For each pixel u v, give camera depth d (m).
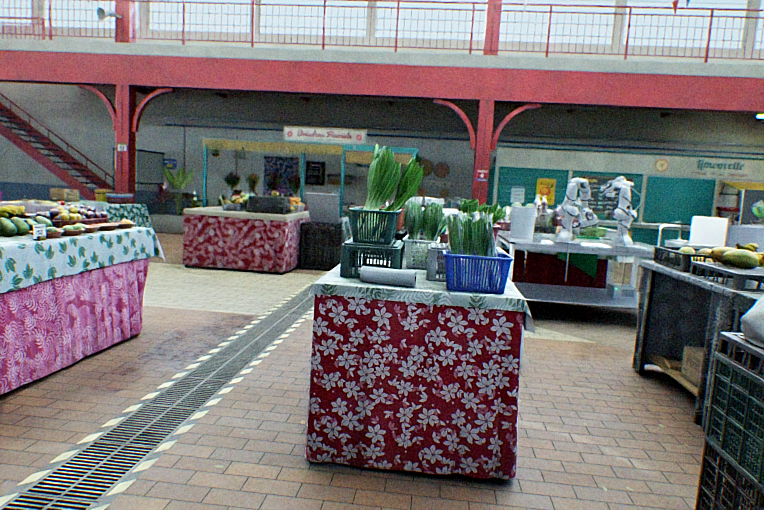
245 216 8.272
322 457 2.698
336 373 2.650
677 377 3.951
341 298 2.610
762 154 14.423
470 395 2.592
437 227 3.271
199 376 3.843
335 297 2.612
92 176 16.286
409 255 3.236
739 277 3.152
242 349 4.514
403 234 3.840
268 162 15.866
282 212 8.294
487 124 11.790
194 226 8.388
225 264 8.381
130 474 2.533
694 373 3.791
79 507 2.265
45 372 3.593
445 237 3.799
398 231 3.825
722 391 2.308
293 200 9.345
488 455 2.610
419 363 2.608
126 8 12.332
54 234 3.683
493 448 2.618
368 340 2.620
